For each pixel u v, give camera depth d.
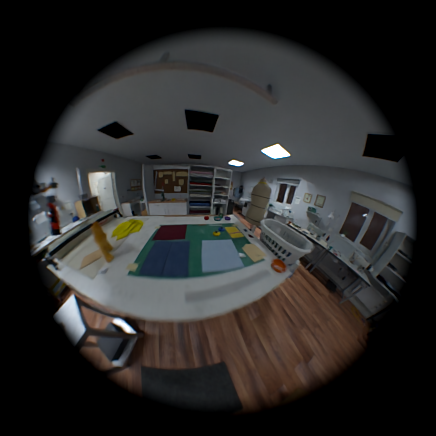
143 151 1.392
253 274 0.377
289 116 0.343
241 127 0.908
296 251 0.431
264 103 0.306
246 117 0.637
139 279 0.214
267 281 0.331
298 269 1.201
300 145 0.779
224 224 0.921
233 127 0.942
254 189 1.002
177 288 0.255
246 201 3.623
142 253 0.350
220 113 0.614
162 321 0.356
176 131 0.977
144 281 0.219
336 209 0.771
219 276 0.356
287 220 1.871
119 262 0.219
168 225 0.719
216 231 0.700
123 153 0.951
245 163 3.013
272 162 2.140
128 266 0.235
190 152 2.247
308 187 1.423
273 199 2.791
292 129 0.535
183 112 0.518
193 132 1.115
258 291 0.283
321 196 1.101
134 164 1.861
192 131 1.074
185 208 2.054
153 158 2.191
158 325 0.294
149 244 0.436
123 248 0.311
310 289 0.702
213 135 1.268
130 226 0.528
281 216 1.941
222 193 2.292
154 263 0.325
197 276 0.334
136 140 0.762
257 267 0.423
